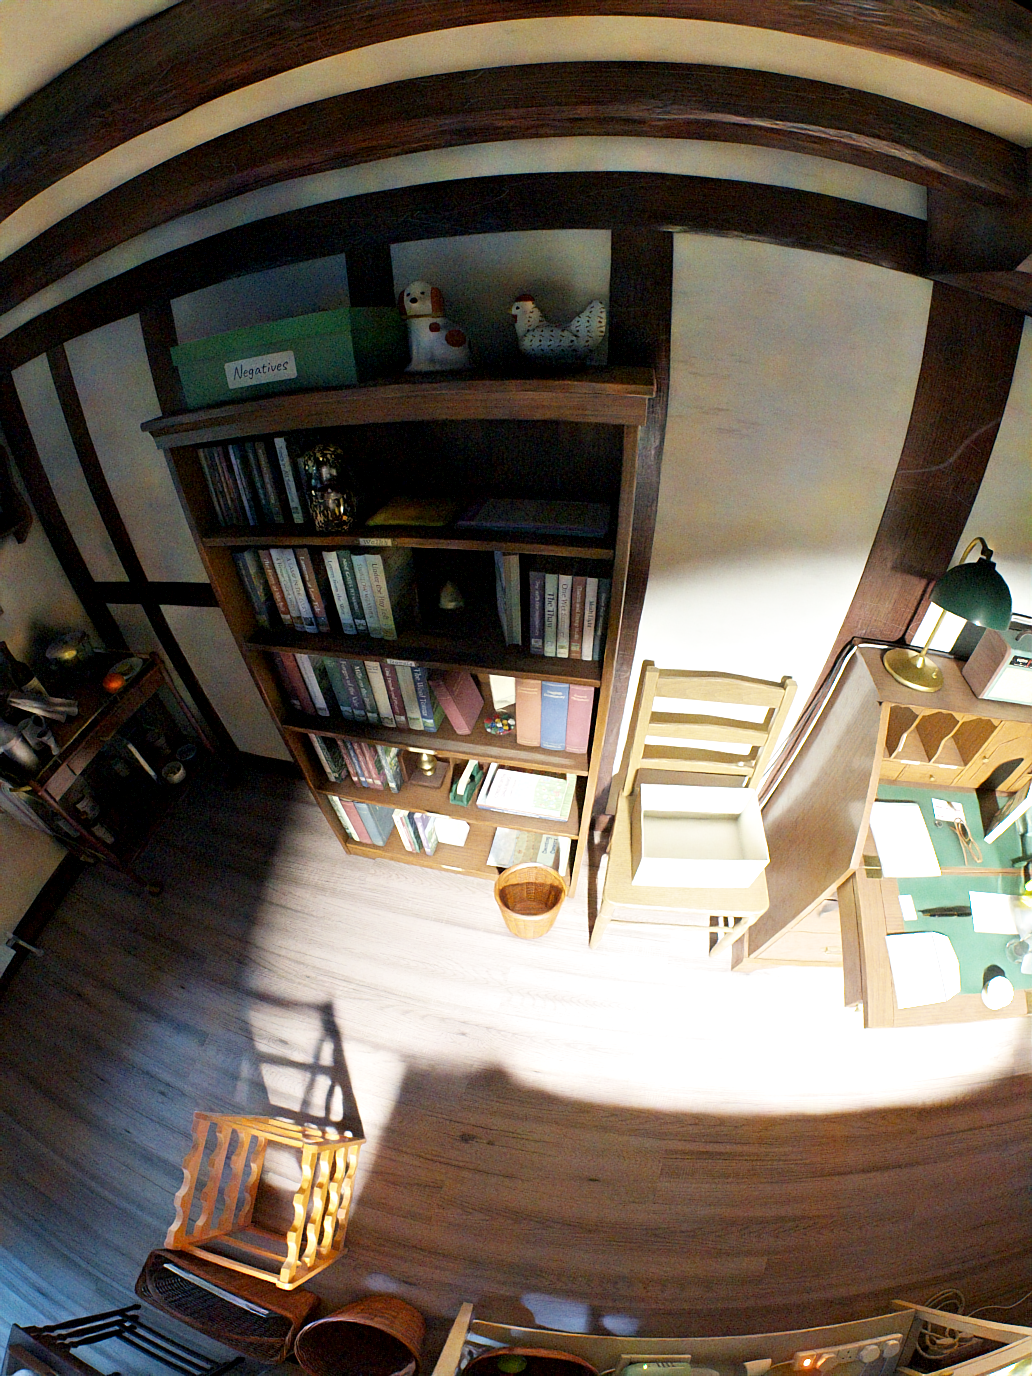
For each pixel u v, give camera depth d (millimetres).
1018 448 663
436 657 1068
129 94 131
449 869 1759
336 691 1289
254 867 1826
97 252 543
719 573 1087
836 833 1030
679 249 626
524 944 1591
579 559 965
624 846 1373
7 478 1128
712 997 1395
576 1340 492
